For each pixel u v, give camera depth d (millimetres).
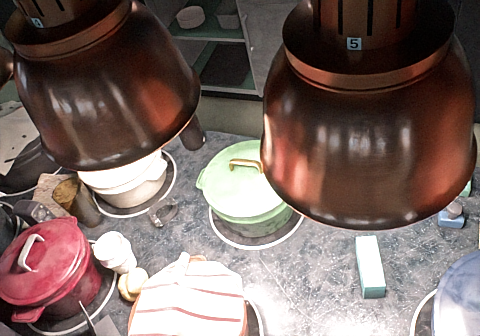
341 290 946
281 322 927
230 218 1003
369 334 876
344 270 975
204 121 2758
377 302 914
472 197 1030
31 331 1032
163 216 1179
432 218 1015
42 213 1085
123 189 1139
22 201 1089
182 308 790
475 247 949
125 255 1018
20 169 1288
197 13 2559
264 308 954
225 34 2444
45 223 1053
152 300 852
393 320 884
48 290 926
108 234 1042
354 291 939
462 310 732
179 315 779
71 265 955
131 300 1004
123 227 1182
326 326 903
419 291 911
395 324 878
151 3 2451
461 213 973
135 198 1189
